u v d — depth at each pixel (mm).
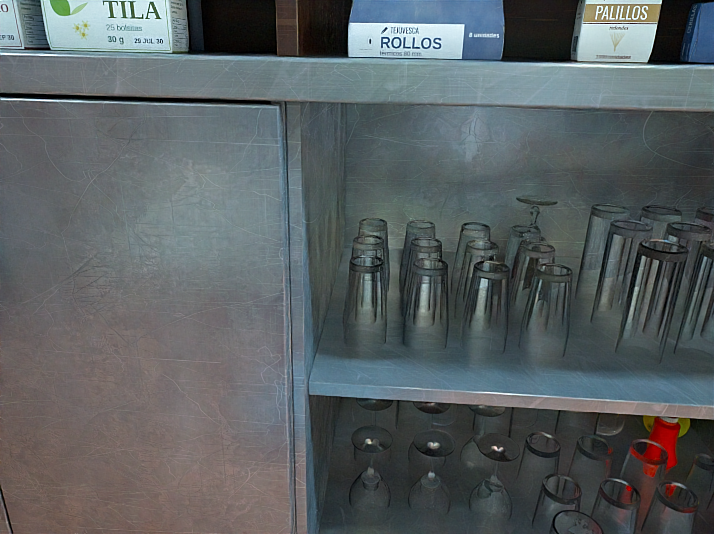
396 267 1082
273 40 1041
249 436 689
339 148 984
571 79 511
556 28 998
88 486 739
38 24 635
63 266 622
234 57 527
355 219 1161
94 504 750
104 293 631
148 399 680
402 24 586
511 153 1088
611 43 578
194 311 631
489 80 516
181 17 629
